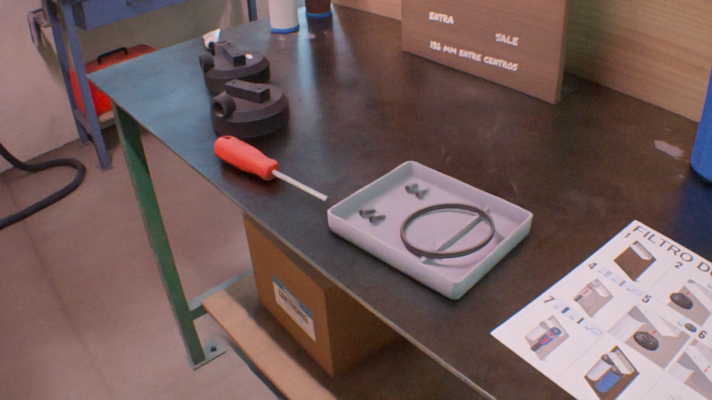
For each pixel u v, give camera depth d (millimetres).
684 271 521
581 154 722
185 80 988
